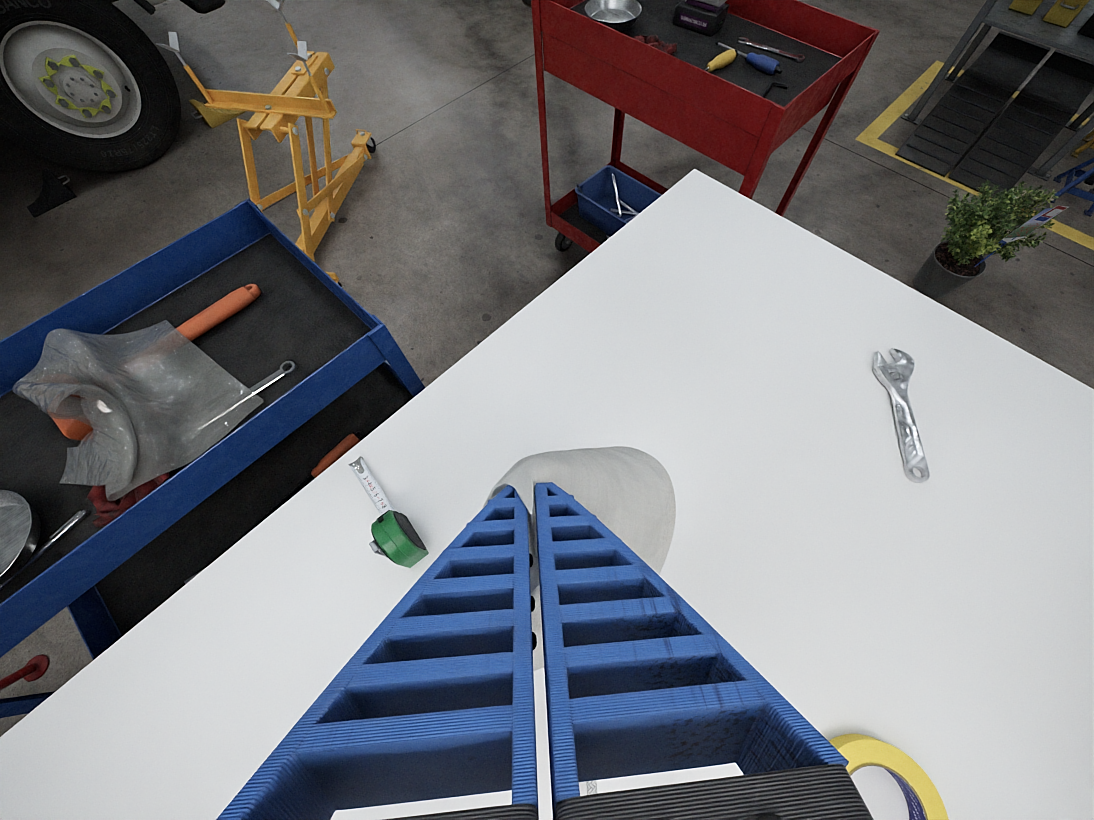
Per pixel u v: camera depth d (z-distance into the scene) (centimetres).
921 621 49.7
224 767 44.9
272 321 76.2
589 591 8.1
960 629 49.3
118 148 204.8
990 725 45.4
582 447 59.5
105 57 187.8
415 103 236.8
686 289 71.0
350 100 239.0
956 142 205.9
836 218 194.7
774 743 6.0
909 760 42.4
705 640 6.8
